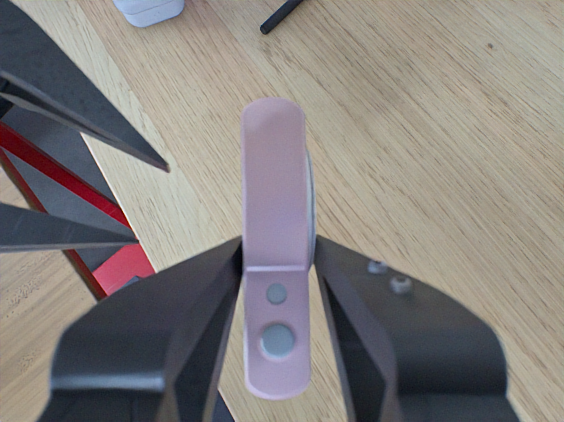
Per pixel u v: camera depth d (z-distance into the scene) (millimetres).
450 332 72
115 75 390
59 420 66
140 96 380
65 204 1357
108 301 84
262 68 379
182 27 402
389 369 72
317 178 339
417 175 333
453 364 69
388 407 74
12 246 122
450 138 341
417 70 364
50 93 125
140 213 342
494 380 69
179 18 406
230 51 388
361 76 367
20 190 464
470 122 344
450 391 70
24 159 679
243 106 367
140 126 370
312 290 310
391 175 334
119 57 397
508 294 297
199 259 113
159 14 395
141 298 86
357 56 374
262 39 390
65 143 1433
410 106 353
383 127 349
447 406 68
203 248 328
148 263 1112
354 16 389
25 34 122
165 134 365
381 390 103
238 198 339
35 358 399
